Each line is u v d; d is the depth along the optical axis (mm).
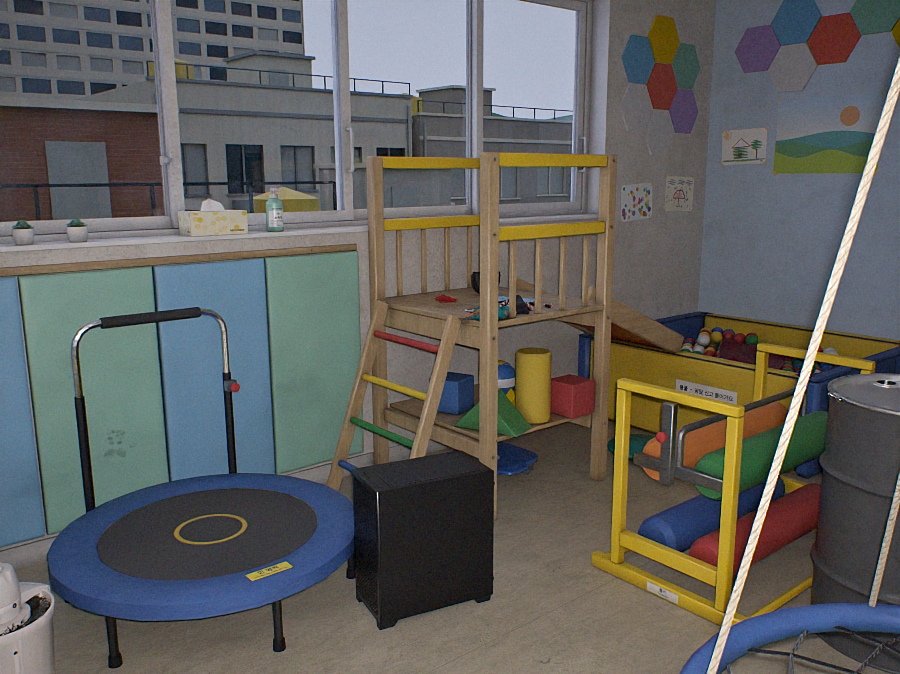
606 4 4301
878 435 2114
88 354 2799
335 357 3458
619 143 4504
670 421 2420
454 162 3696
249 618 2468
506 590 2627
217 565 2362
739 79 4831
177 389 3026
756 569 2759
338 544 2463
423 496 2383
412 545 2396
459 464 2524
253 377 3220
